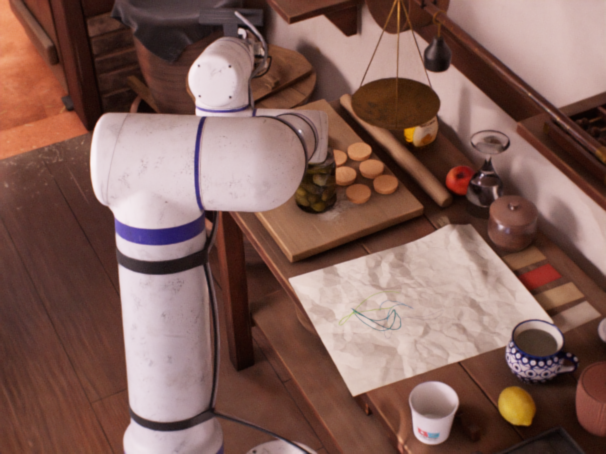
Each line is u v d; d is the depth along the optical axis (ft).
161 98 11.599
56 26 12.523
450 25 6.315
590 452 6.397
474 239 7.735
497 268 7.518
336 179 8.026
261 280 10.945
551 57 7.274
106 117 5.105
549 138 6.496
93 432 9.618
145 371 5.475
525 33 7.452
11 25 14.583
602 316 7.178
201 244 5.305
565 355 6.603
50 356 10.280
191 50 11.026
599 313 7.198
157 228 5.117
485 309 7.245
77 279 11.025
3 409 9.836
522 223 7.420
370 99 7.441
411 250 7.678
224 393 9.896
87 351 10.313
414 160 8.219
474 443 6.460
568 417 6.584
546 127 6.490
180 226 5.150
